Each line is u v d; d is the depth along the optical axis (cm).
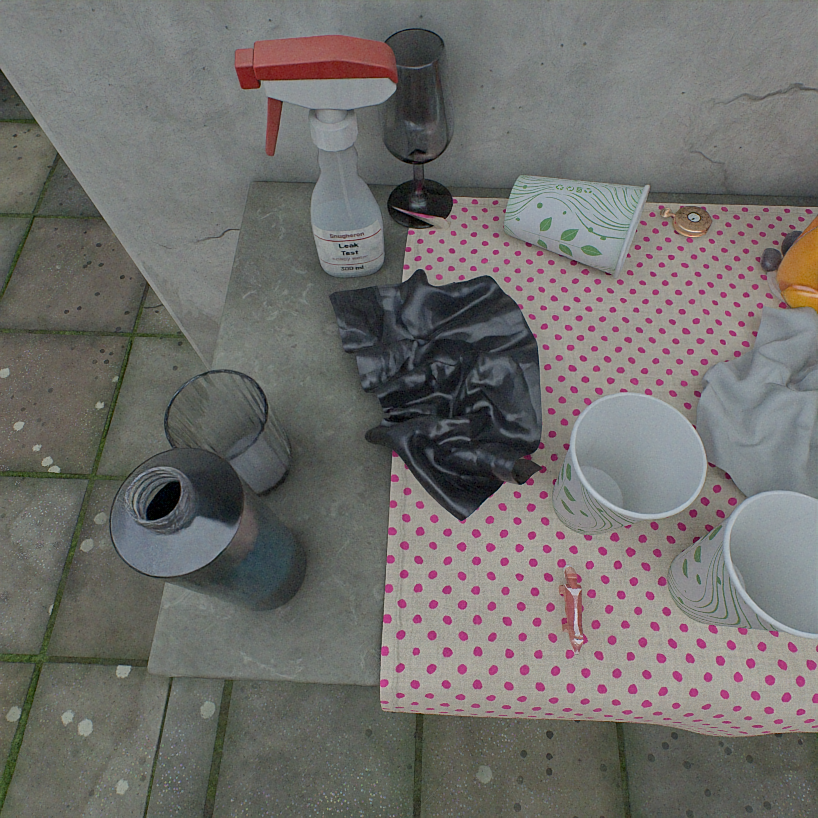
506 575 41.1
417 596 40.4
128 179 58.6
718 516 42.8
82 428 139.5
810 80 46.1
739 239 53.9
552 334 49.5
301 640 39.4
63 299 155.3
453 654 38.4
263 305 51.1
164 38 45.0
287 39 35.3
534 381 41.0
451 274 52.3
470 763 110.0
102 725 112.7
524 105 49.1
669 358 48.5
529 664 38.3
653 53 44.6
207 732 112.2
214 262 70.5
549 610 40.0
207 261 70.3
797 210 55.4
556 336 49.4
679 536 42.2
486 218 55.1
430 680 38.1
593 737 111.7
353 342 47.6
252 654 39.1
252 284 52.0
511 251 53.4
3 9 43.5
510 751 110.8
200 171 57.3
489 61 45.7
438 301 48.0
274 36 44.6
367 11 42.6
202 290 76.0
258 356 48.9
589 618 39.8
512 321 45.5
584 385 47.4
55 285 157.3
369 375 45.8
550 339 49.3
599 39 43.8
